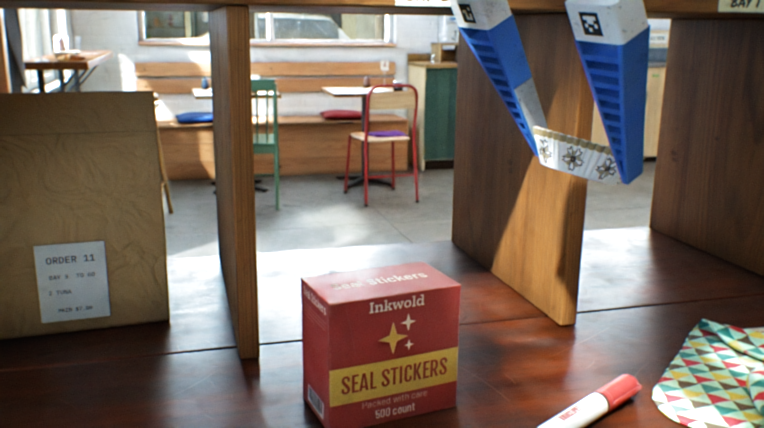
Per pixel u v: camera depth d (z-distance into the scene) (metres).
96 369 0.624
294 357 0.651
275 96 4.804
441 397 0.561
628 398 0.574
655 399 0.580
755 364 0.639
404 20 6.537
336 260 0.923
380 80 6.583
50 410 0.557
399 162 6.391
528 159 0.770
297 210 4.988
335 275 0.561
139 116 0.707
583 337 0.700
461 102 0.943
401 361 0.538
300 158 6.151
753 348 0.660
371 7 0.602
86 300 0.691
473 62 0.898
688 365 0.637
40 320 0.683
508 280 0.835
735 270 0.901
